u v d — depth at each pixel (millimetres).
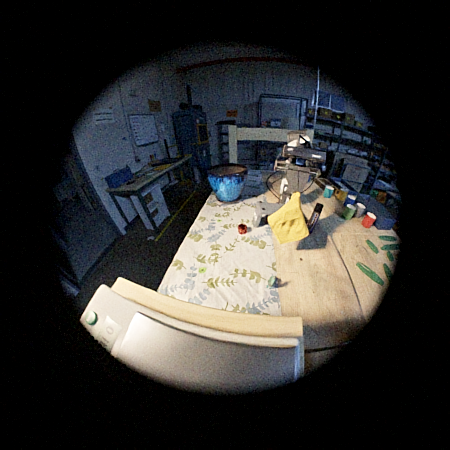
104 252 1465
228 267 461
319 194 974
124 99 1268
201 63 2004
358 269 406
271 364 54
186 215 2114
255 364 56
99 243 1614
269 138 1297
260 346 66
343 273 377
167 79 1993
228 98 2853
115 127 1312
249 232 605
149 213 1531
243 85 2557
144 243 1622
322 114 2270
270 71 2167
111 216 1528
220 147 3811
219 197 793
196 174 3095
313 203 860
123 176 1423
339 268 398
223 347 67
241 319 114
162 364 54
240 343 69
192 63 1969
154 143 2225
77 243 1594
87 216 2348
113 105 1139
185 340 70
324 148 2772
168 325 79
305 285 374
